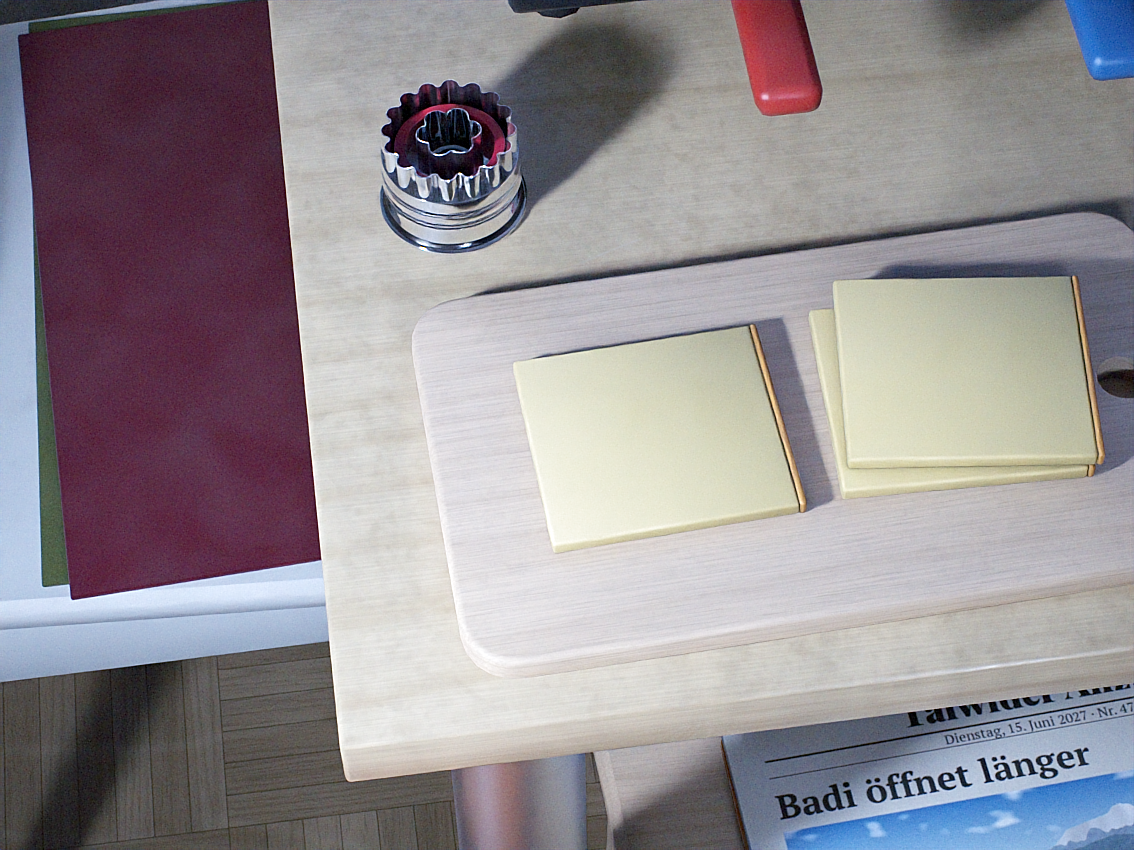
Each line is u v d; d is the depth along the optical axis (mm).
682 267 946
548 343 927
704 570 873
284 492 1262
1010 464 887
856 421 892
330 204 980
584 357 916
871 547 877
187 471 1270
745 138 996
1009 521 883
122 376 1302
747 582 870
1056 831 1145
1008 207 976
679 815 1169
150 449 1277
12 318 1331
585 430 899
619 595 868
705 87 1011
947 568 872
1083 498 888
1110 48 953
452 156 948
